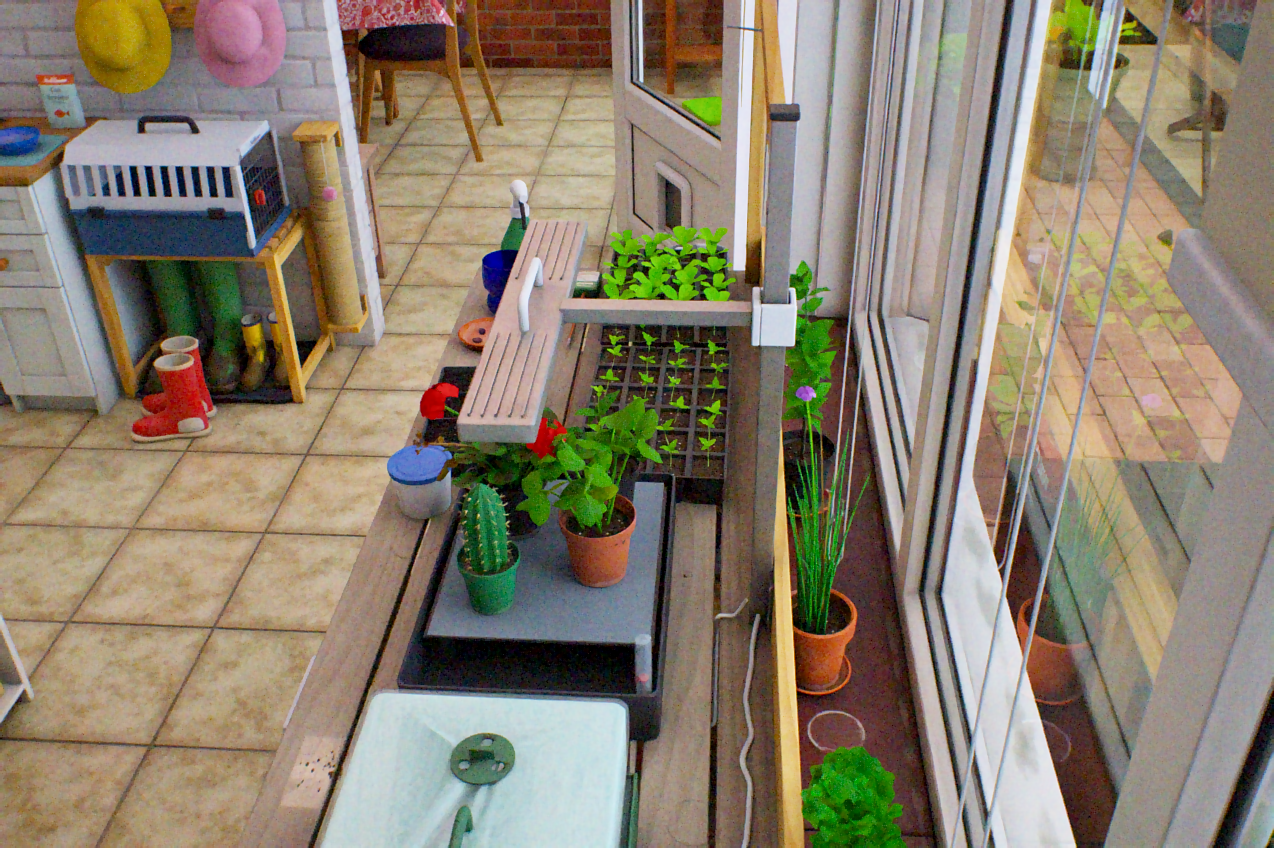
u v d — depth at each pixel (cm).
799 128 226.2
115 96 327.4
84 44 311.9
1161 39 50.0
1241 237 44.8
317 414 332.4
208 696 243.0
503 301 122.9
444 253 419.7
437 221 443.4
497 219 443.8
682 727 128.7
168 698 242.7
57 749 232.0
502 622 134.1
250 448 318.8
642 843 116.3
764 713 130.1
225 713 239.0
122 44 302.9
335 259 337.4
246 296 358.6
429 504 159.1
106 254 314.5
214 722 237.0
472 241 427.7
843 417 214.2
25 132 311.8
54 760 229.7
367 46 480.4
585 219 442.2
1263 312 42.6
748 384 188.1
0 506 299.3
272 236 324.4
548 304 122.1
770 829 117.4
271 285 317.3
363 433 323.8
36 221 300.3
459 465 167.3
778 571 136.3
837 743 150.8
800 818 107.6
